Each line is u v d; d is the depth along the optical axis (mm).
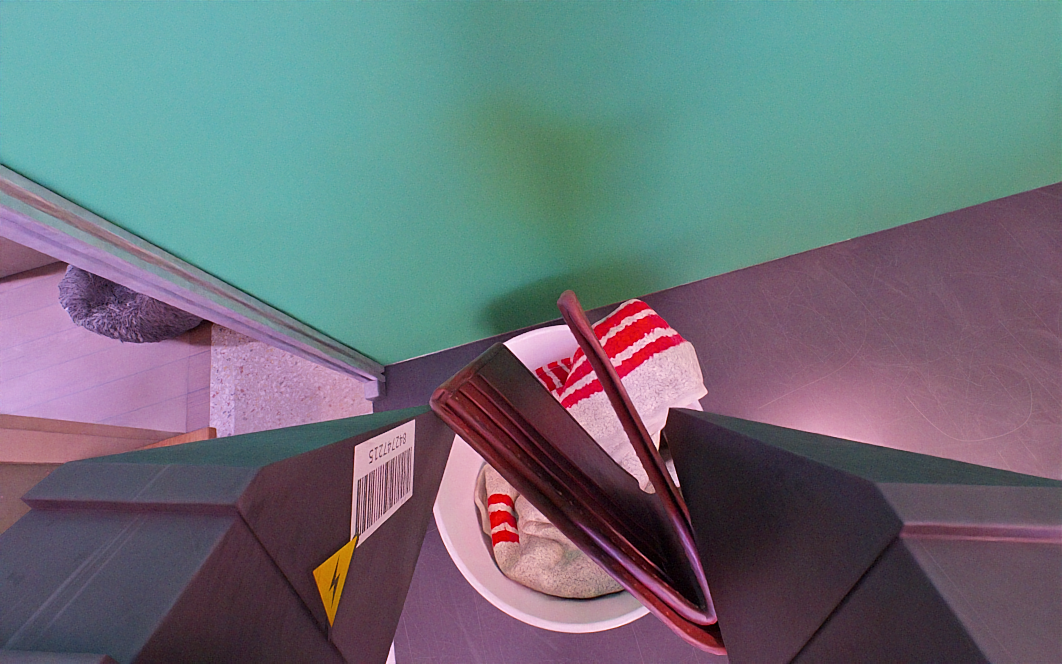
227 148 190
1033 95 310
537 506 113
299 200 228
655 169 279
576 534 115
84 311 1291
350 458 70
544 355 379
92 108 161
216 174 200
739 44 206
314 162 208
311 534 59
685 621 119
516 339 316
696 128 253
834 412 419
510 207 278
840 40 219
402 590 94
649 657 364
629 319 292
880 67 245
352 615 71
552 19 173
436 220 272
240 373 1374
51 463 829
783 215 388
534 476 117
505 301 409
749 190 333
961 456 394
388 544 86
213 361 1400
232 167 199
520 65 188
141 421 1349
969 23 231
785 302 465
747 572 77
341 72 171
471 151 226
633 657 365
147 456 53
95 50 144
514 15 168
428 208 259
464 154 227
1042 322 429
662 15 183
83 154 176
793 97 249
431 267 321
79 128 166
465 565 266
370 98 185
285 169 207
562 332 321
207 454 55
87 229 202
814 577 57
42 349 1490
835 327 450
